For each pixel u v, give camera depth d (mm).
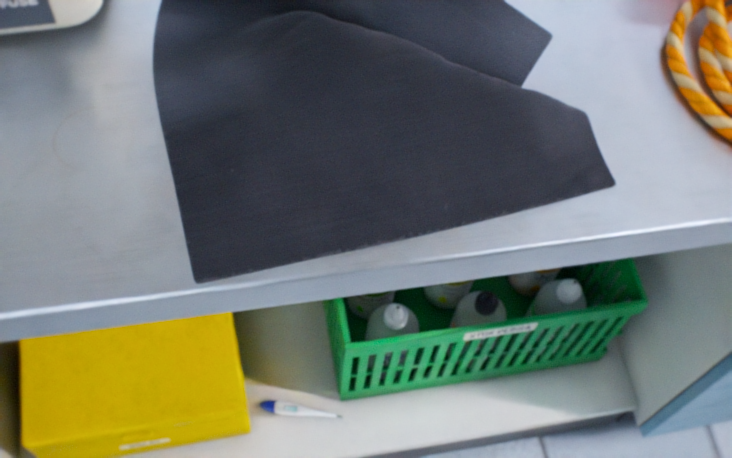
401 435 1204
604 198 508
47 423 1053
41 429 1048
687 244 525
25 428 1047
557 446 1342
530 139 512
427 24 505
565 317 1078
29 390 1073
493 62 519
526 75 522
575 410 1240
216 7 555
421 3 495
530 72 521
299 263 471
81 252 466
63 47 541
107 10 560
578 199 506
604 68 563
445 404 1232
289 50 513
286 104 502
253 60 518
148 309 466
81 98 521
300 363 1250
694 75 566
